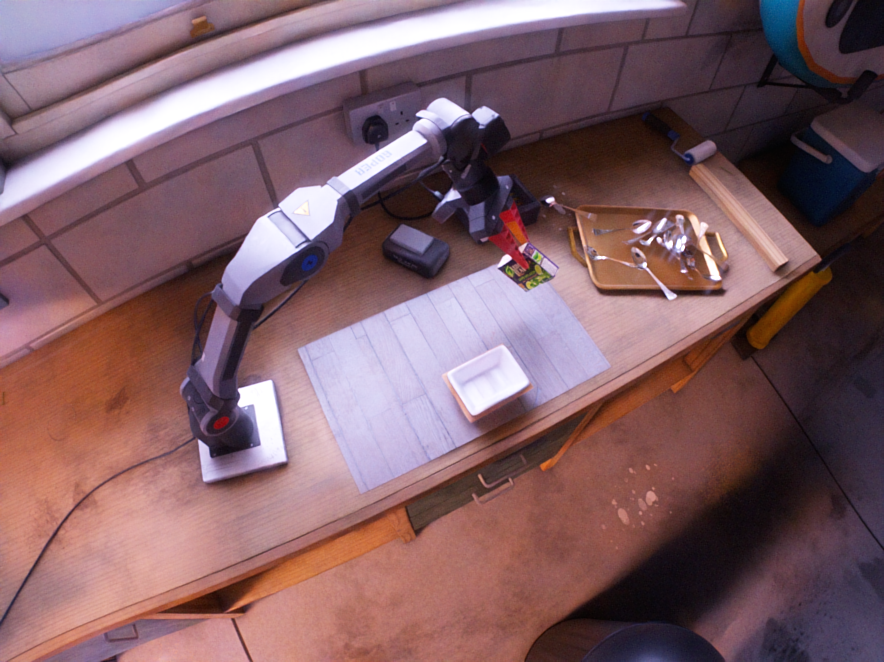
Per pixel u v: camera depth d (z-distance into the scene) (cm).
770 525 155.3
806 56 97.1
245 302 58.0
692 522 157.7
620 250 101.8
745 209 110.6
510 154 116.5
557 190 110.7
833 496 159.0
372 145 98.2
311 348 90.1
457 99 98.2
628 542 155.2
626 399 160.8
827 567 145.8
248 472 78.2
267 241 57.3
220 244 99.0
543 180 112.2
